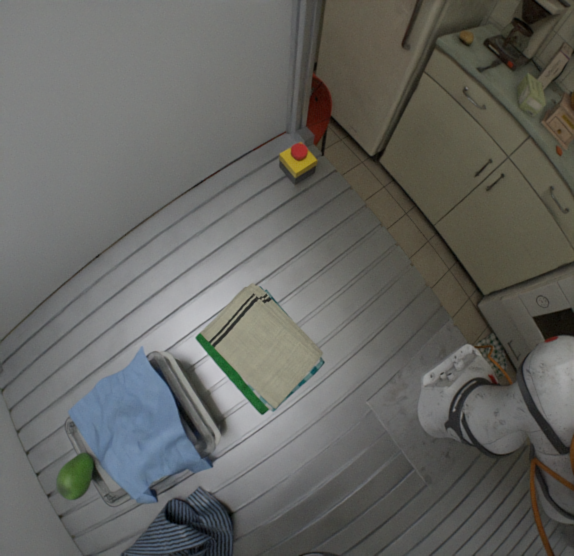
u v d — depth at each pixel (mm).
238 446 525
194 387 547
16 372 534
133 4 265
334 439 545
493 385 429
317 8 403
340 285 629
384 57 1007
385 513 483
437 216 1371
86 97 329
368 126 1373
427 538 458
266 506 488
